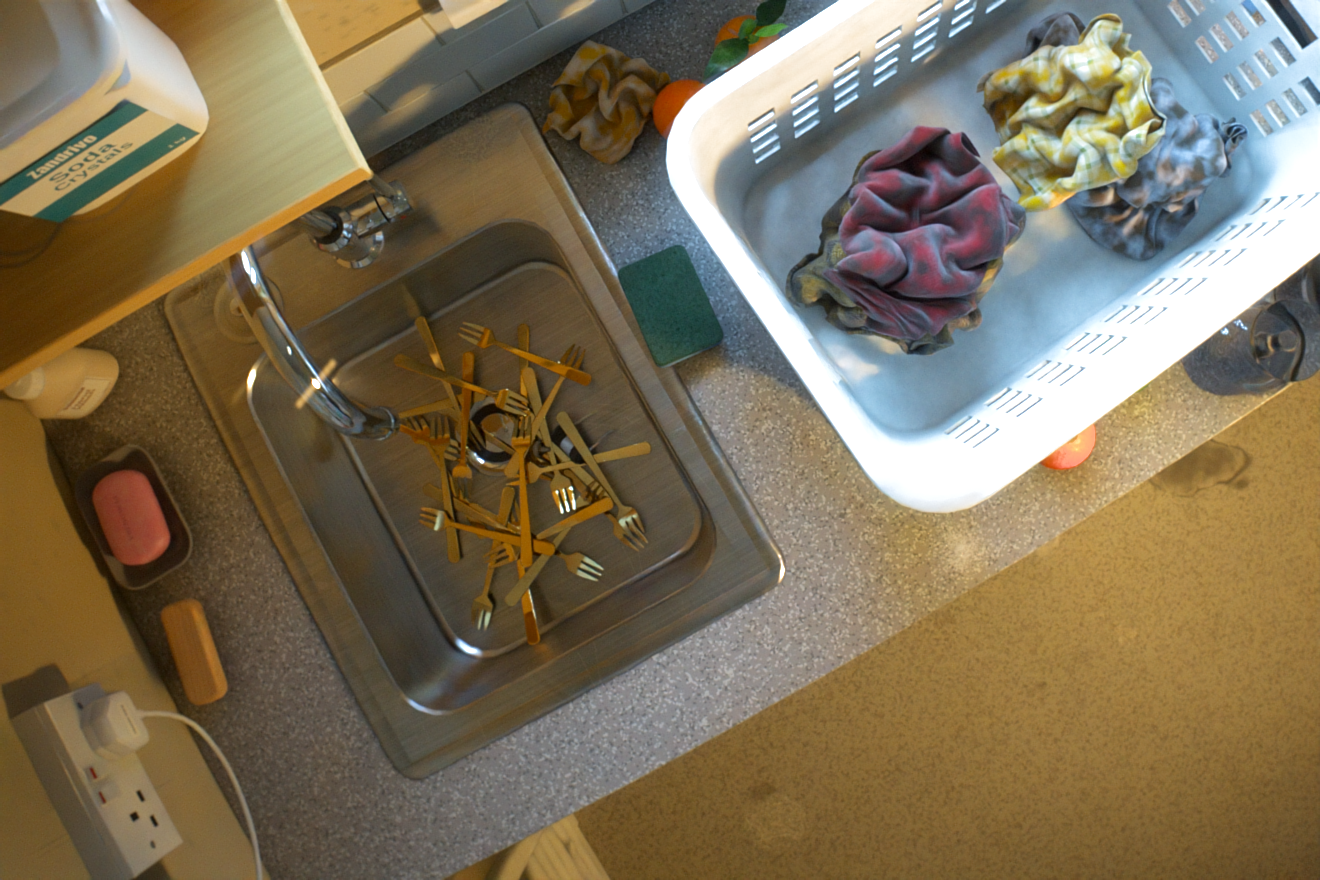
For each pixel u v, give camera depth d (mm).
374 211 1055
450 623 1210
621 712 1035
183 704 1032
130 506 1031
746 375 1095
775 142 1068
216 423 1081
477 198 1124
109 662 972
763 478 1076
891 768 1854
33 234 616
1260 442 1956
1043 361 1052
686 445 1080
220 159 624
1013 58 1149
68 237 615
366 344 1246
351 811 1014
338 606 1050
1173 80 1145
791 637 1048
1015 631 1898
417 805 1016
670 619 1049
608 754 1027
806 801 1844
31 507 990
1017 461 850
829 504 1072
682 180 891
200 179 622
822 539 1065
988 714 1871
